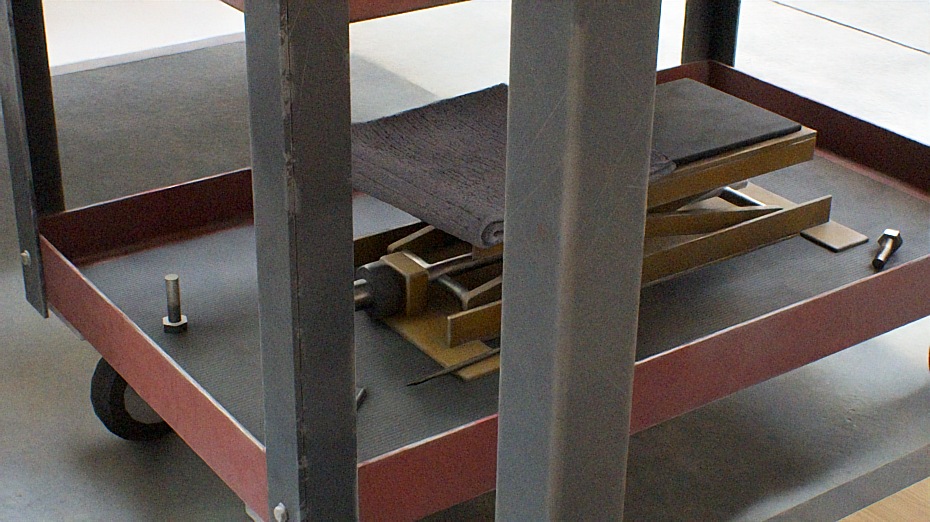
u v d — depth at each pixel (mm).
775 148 1210
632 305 591
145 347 1017
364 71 2081
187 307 1141
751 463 1237
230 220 1281
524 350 598
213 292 1164
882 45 2214
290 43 741
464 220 1008
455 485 934
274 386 847
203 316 1129
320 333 821
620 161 557
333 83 765
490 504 1181
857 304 1110
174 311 1100
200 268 1200
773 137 1214
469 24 2276
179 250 1228
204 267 1202
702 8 1517
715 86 1545
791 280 1195
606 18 527
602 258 571
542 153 556
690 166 1161
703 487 1205
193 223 1261
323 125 771
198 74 2060
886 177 1386
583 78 531
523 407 609
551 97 543
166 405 1011
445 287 1138
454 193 1037
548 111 546
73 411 1293
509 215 584
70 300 1125
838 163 1417
